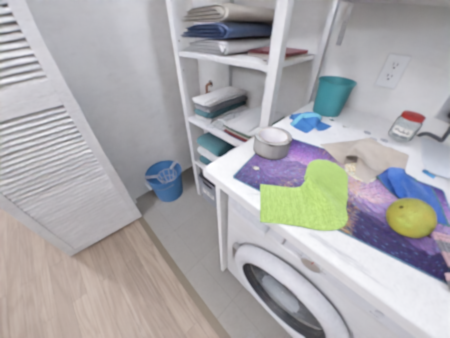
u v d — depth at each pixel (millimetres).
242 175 416
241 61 582
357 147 470
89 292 959
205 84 1361
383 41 558
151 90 1163
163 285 996
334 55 684
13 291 937
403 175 355
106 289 974
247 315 883
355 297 347
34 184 784
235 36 636
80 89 888
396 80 578
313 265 369
